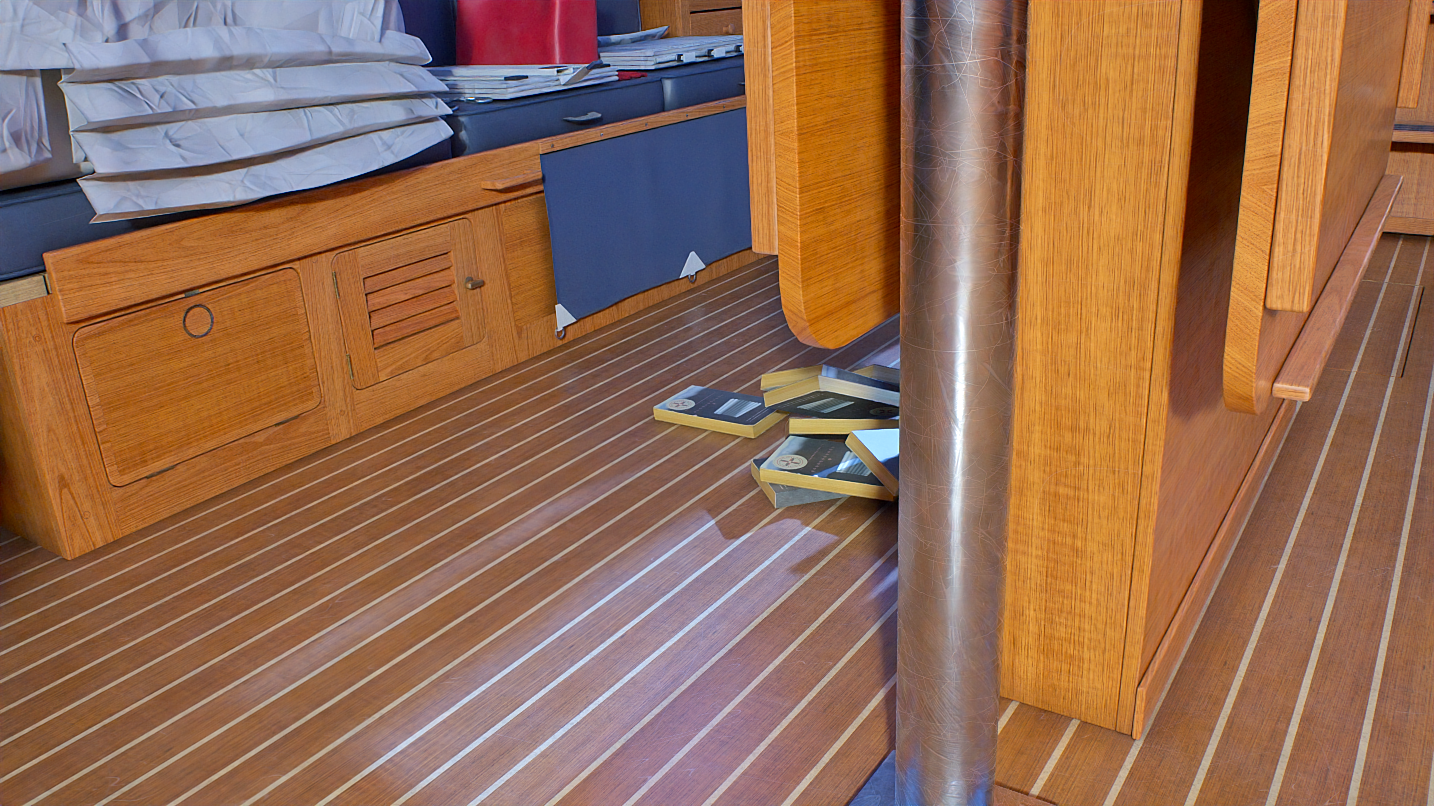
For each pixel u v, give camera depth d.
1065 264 0.876
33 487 1.391
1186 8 0.766
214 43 1.345
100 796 0.973
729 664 1.121
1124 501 0.913
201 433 1.531
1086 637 0.974
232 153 1.388
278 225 1.557
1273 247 0.664
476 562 1.347
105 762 1.018
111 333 1.402
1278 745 0.955
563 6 2.234
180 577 1.347
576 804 0.940
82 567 1.383
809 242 0.861
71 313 1.337
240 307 1.550
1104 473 0.915
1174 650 1.047
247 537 1.439
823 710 1.043
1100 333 0.878
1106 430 0.902
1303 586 1.191
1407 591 1.168
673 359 2.013
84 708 1.100
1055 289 0.887
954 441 0.720
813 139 0.841
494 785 0.968
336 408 1.716
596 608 1.234
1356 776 0.911
